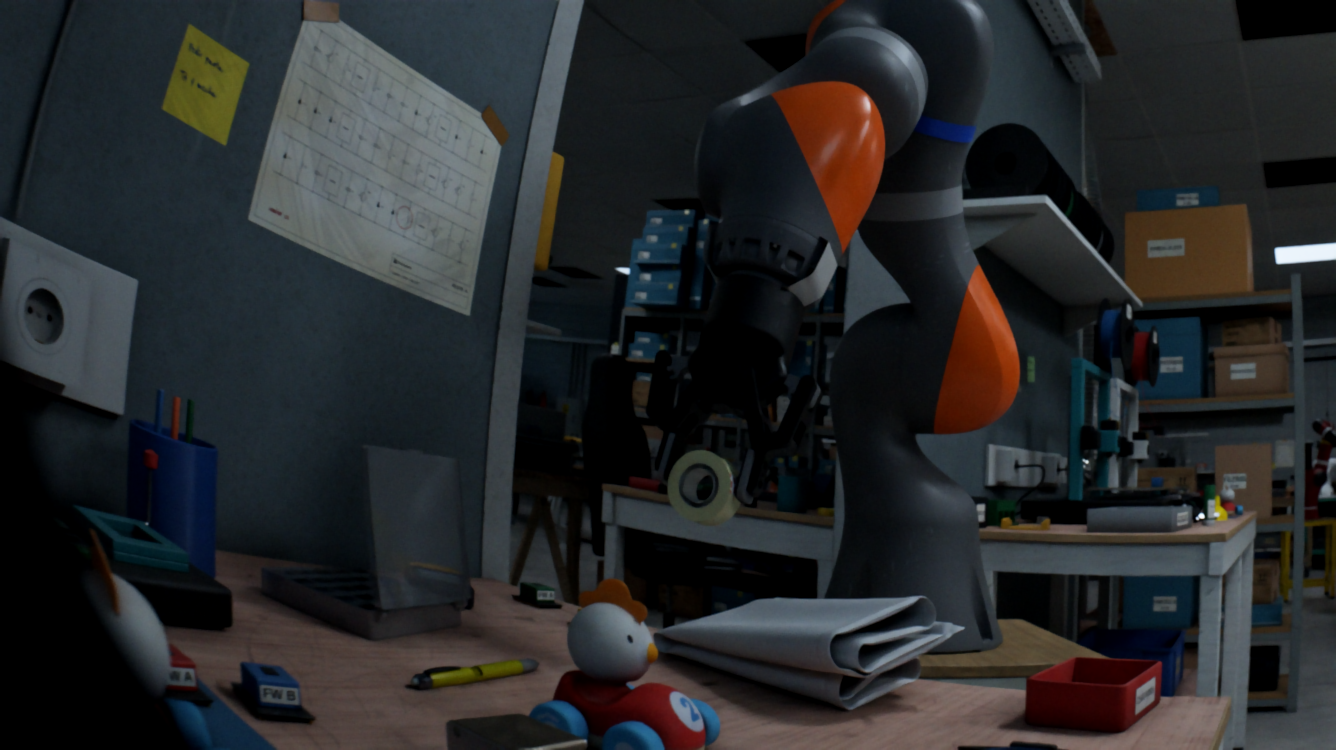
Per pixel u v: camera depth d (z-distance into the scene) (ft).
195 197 1.813
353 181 2.406
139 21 1.651
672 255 19.670
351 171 2.402
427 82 2.758
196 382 1.711
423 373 2.579
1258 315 13.153
